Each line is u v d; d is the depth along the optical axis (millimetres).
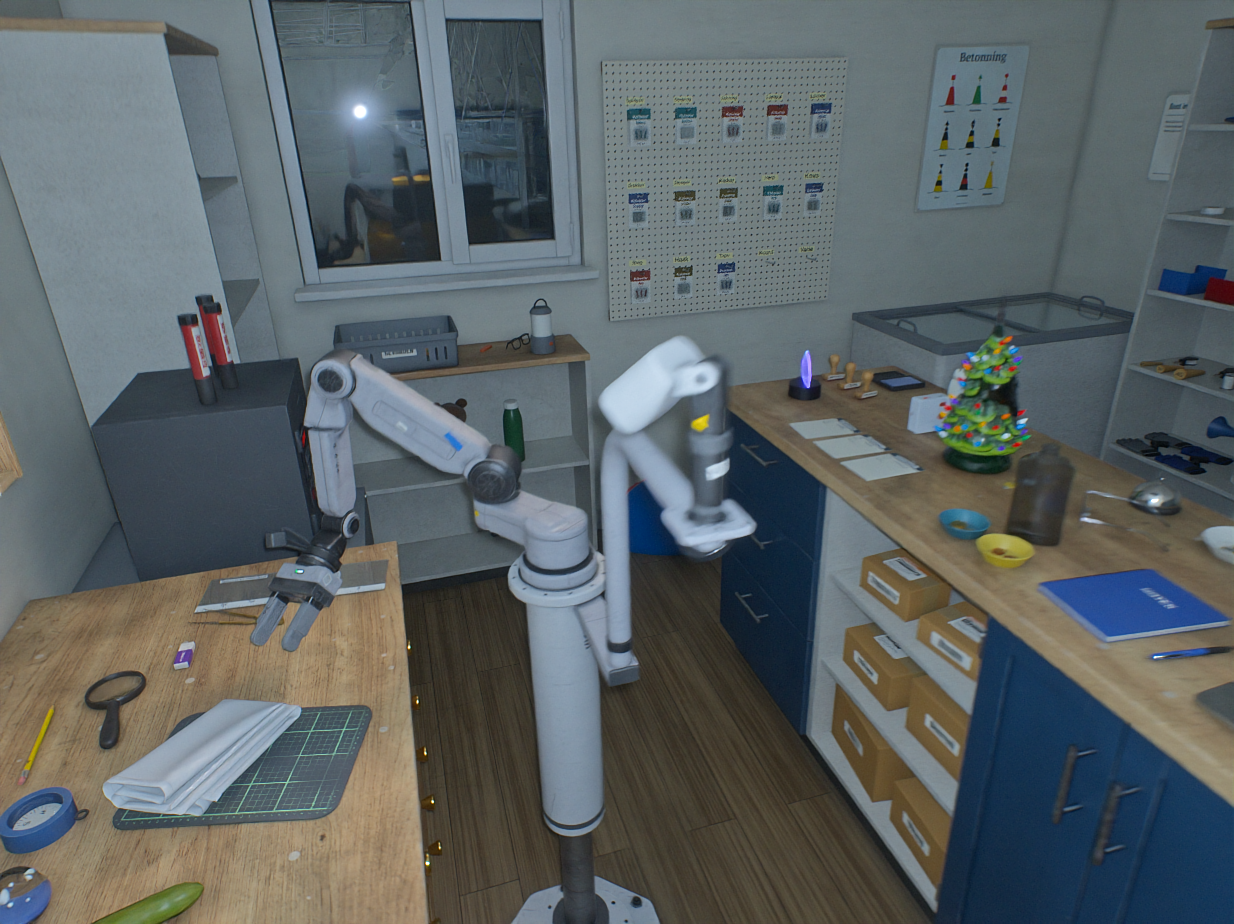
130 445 1630
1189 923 1093
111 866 1023
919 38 3047
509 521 1275
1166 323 2979
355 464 3012
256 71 2474
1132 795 1138
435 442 1270
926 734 1740
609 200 2908
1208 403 3048
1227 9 2822
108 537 2010
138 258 1907
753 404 2178
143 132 1818
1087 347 3031
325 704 1285
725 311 3238
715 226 3064
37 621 1524
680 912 1804
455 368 2695
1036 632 1226
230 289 2492
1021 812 1375
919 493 1658
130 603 1571
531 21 2693
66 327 1918
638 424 656
